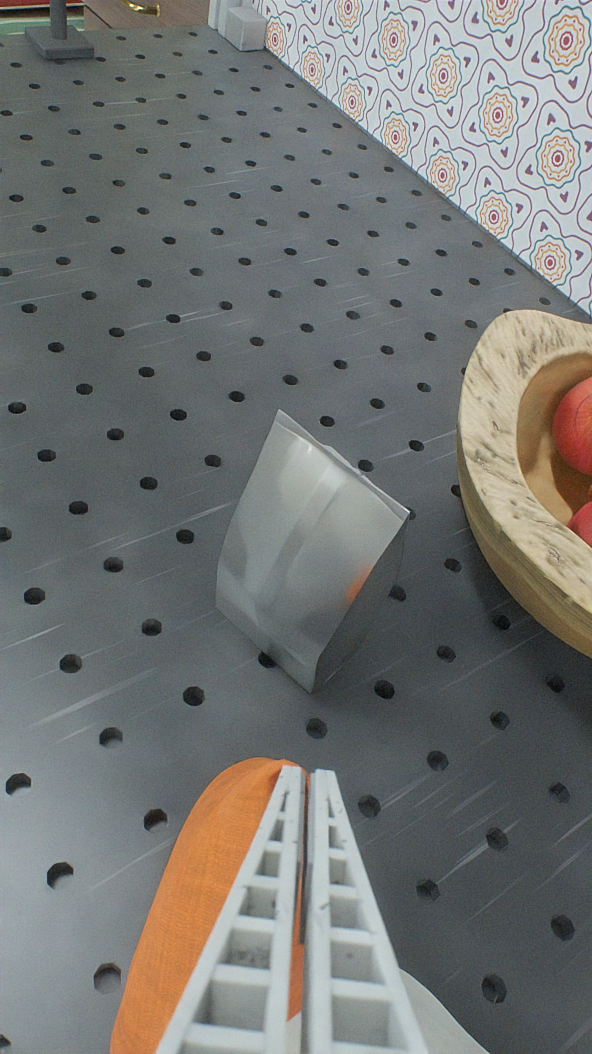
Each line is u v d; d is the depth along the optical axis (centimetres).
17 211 69.9
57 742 41.2
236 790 18.4
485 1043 36.2
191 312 65.5
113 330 62.7
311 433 59.1
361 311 70.0
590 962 39.2
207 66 95.8
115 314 63.6
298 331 66.6
